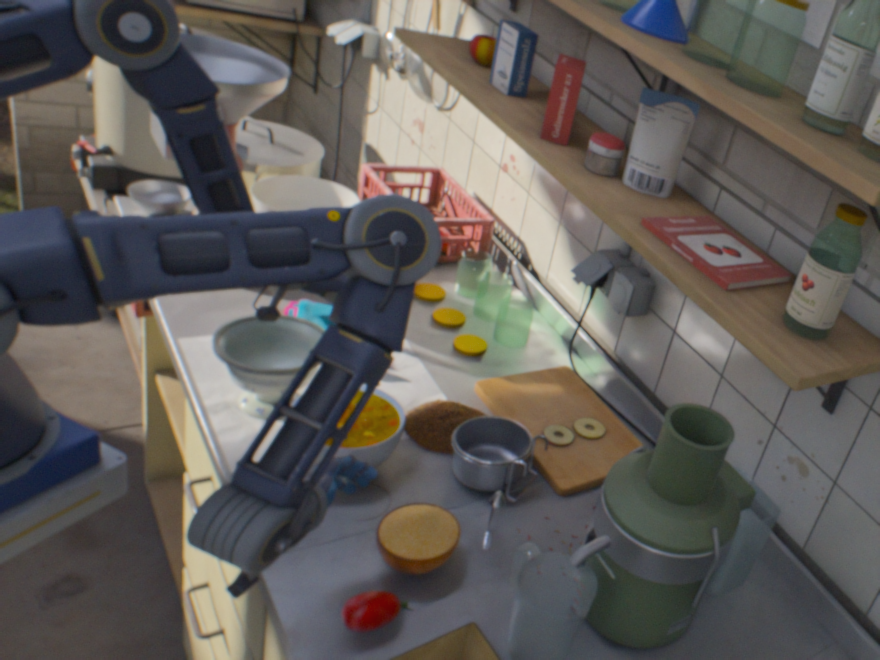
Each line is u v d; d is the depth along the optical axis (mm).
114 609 1770
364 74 2487
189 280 718
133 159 2202
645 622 1072
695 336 1471
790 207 1285
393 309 837
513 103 1549
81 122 2694
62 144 2692
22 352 2310
